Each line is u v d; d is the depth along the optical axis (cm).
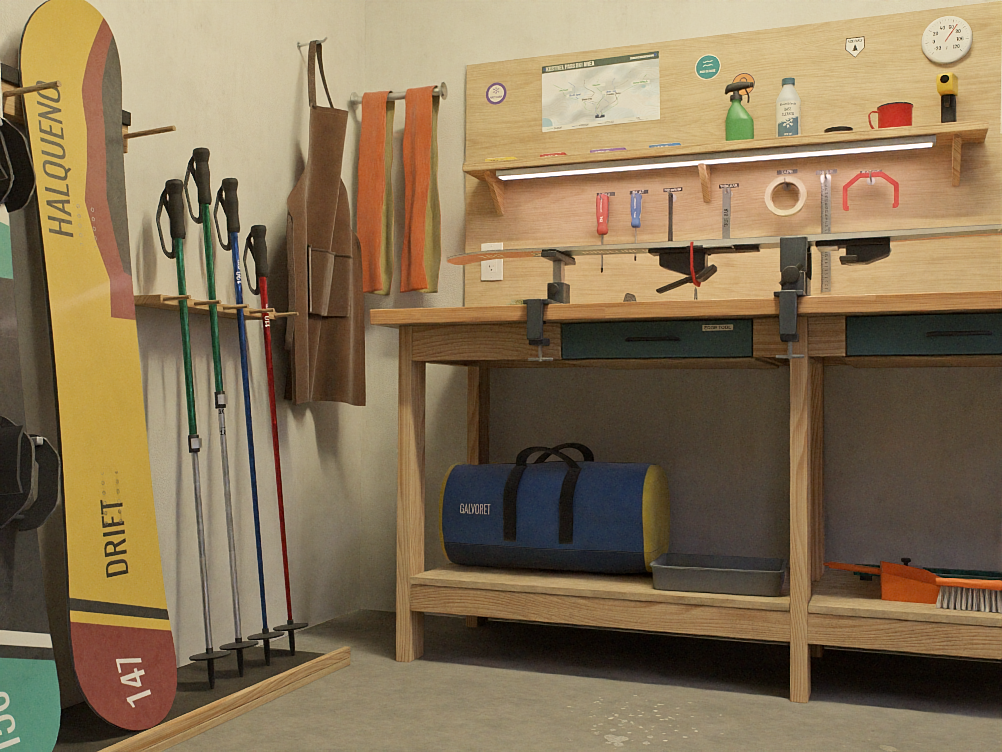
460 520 277.2
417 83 334.3
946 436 276.4
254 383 282.7
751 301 232.3
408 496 267.9
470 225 324.3
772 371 292.7
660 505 271.4
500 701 232.2
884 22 282.4
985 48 273.4
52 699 186.4
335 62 323.7
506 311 253.0
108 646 202.3
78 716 211.1
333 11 322.7
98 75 221.0
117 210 221.9
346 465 329.4
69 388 202.0
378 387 336.7
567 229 313.0
